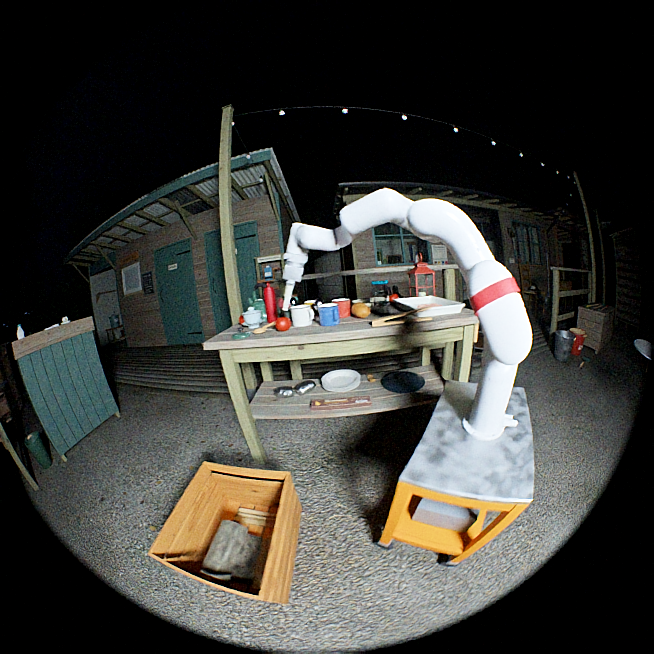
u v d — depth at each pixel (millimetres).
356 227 520
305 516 628
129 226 2828
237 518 584
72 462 493
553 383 896
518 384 1126
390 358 2208
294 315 897
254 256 3327
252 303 1127
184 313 3602
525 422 317
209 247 3338
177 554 252
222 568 255
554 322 1358
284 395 1081
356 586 258
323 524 580
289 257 704
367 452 989
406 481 315
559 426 523
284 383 1283
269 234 3242
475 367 1609
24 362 351
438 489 266
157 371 2381
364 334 745
